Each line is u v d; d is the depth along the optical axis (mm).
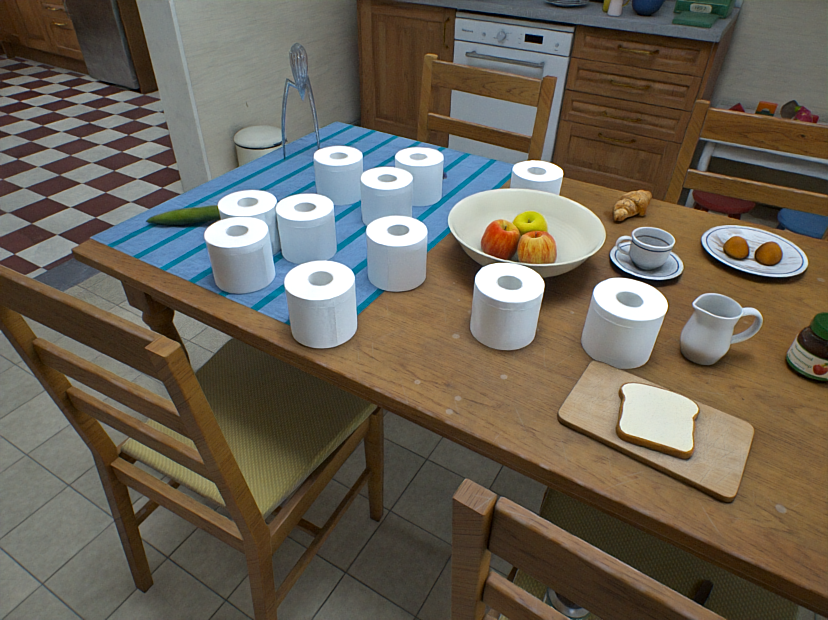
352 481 1619
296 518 1088
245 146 2656
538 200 1200
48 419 1778
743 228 1237
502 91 1645
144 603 1339
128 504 1215
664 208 1347
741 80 2804
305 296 871
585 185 1439
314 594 1364
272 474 1087
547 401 844
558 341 953
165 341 662
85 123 3824
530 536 498
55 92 4332
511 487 1613
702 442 773
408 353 922
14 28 4769
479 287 902
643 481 735
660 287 1086
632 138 2655
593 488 726
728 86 2846
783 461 765
